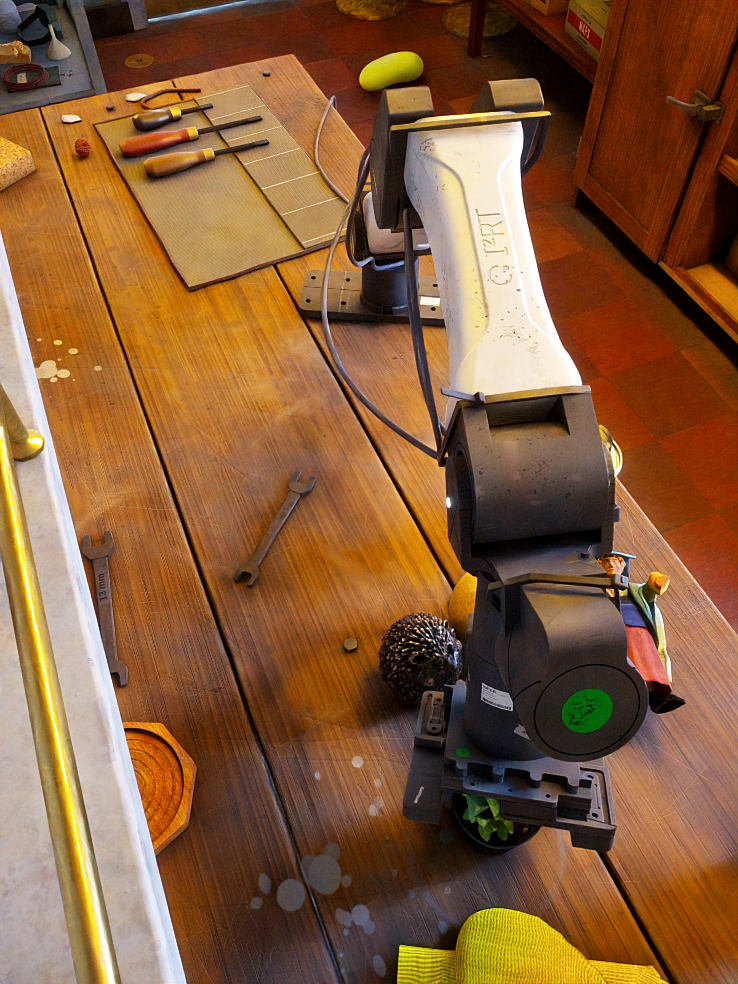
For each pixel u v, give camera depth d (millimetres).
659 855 564
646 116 2023
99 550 712
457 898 550
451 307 440
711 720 621
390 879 557
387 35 3148
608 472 399
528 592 372
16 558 207
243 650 660
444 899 549
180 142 1093
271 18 3245
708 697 632
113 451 786
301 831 576
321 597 688
